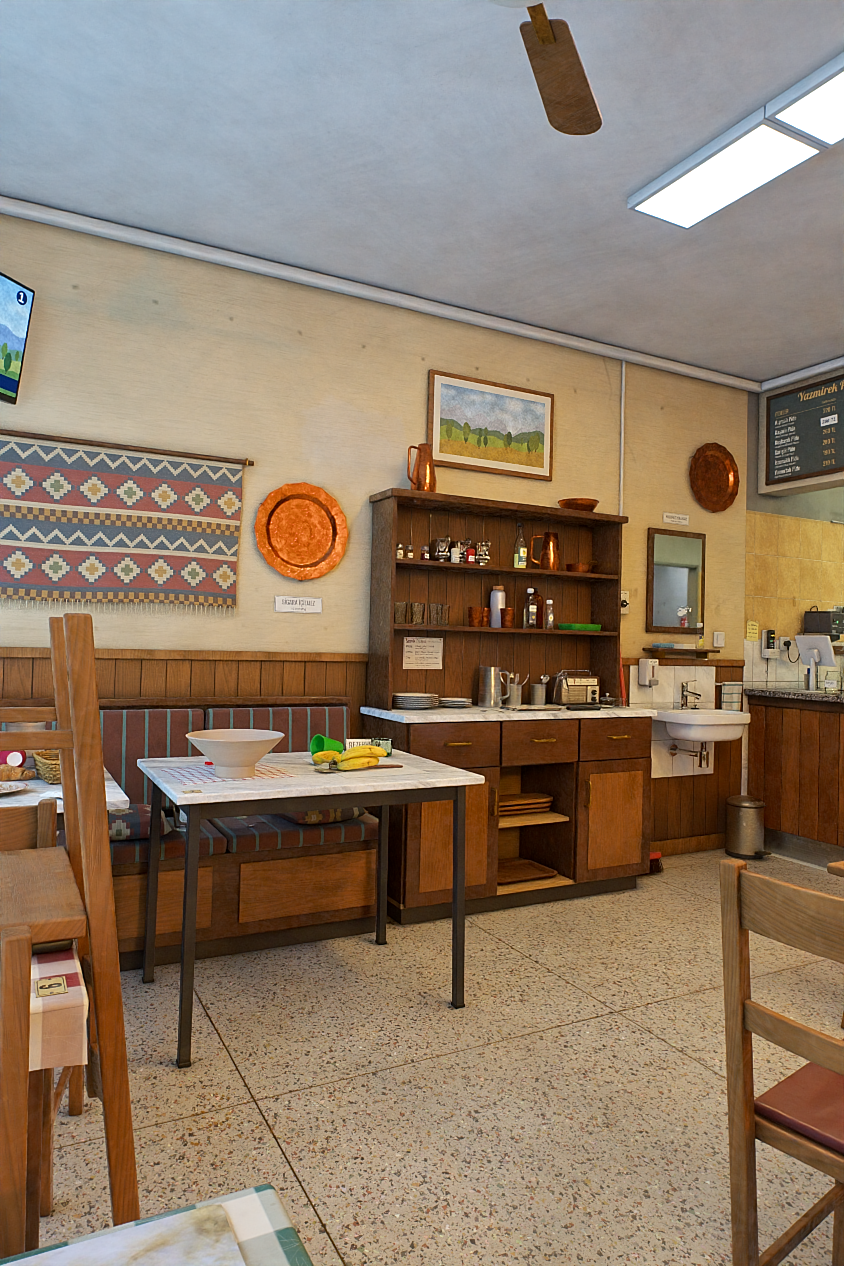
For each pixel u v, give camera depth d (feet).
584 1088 7.071
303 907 10.120
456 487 13.040
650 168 8.990
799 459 15.426
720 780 15.753
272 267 11.437
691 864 14.504
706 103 7.876
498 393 13.333
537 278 11.804
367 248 11.029
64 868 4.280
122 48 7.329
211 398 11.222
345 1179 5.789
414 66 7.480
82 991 3.188
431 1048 7.706
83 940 4.686
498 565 13.305
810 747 14.853
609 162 8.900
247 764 8.045
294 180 9.419
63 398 10.340
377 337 12.412
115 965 3.646
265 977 9.219
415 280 11.978
